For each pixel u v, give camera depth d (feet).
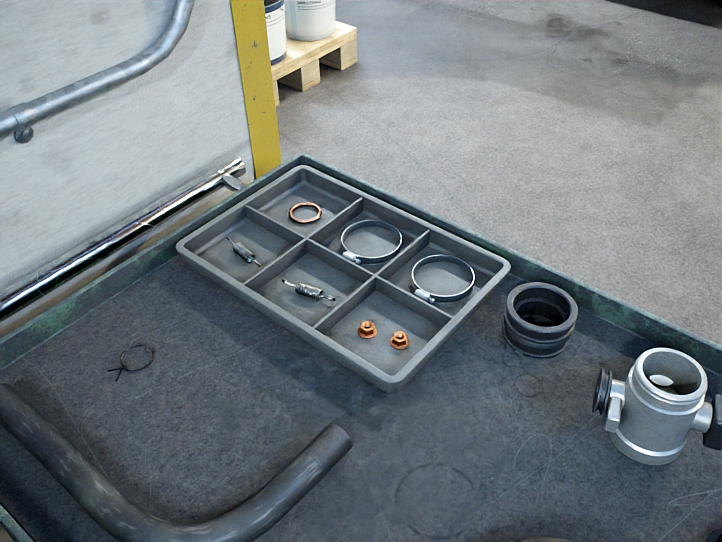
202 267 2.160
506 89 8.622
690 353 1.937
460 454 1.728
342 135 7.857
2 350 1.934
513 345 1.981
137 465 1.717
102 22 2.075
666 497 1.634
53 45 1.986
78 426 1.806
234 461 1.722
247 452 1.741
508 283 2.190
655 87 8.612
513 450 1.735
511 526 1.585
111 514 1.536
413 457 1.724
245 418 1.818
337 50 8.912
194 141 2.561
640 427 1.641
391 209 2.358
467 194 6.981
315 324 1.969
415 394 1.867
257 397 1.868
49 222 2.222
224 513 1.618
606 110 8.202
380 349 1.973
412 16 10.364
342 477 1.685
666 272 6.078
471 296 2.129
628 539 1.559
